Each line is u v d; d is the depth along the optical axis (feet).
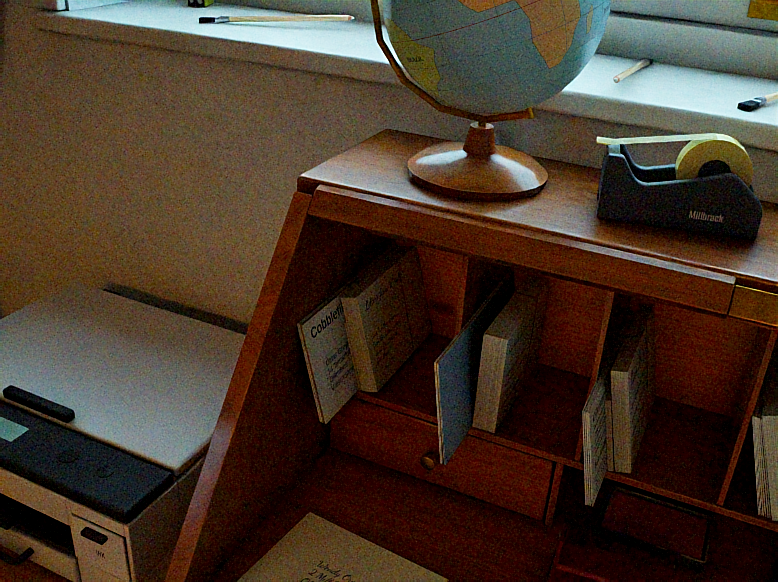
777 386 2.374
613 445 2.508
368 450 2.944
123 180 3.820
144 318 3.604
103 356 3.312
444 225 2.293
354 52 3.016
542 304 2.896
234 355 3.375
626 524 2.684
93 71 3.632
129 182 3.808
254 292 3.742
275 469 2.671
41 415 2.956
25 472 2.689
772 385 2.386
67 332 3.463
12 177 4.156
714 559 2.620
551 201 2.412
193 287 3.900
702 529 2.678
